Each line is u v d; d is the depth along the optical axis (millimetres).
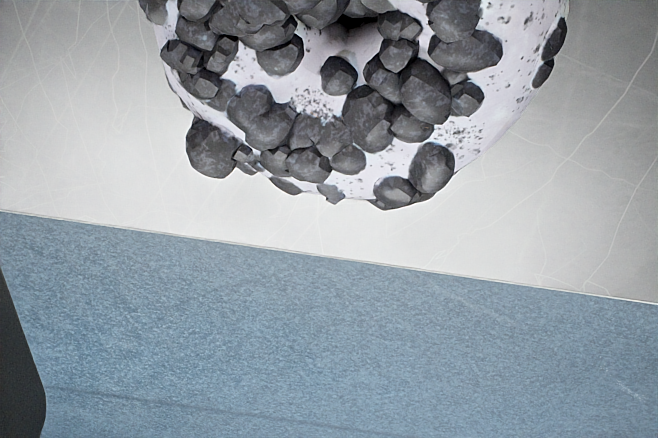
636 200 217
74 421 1709
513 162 213
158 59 202
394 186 180
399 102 169
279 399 1613
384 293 1415
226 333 1508
